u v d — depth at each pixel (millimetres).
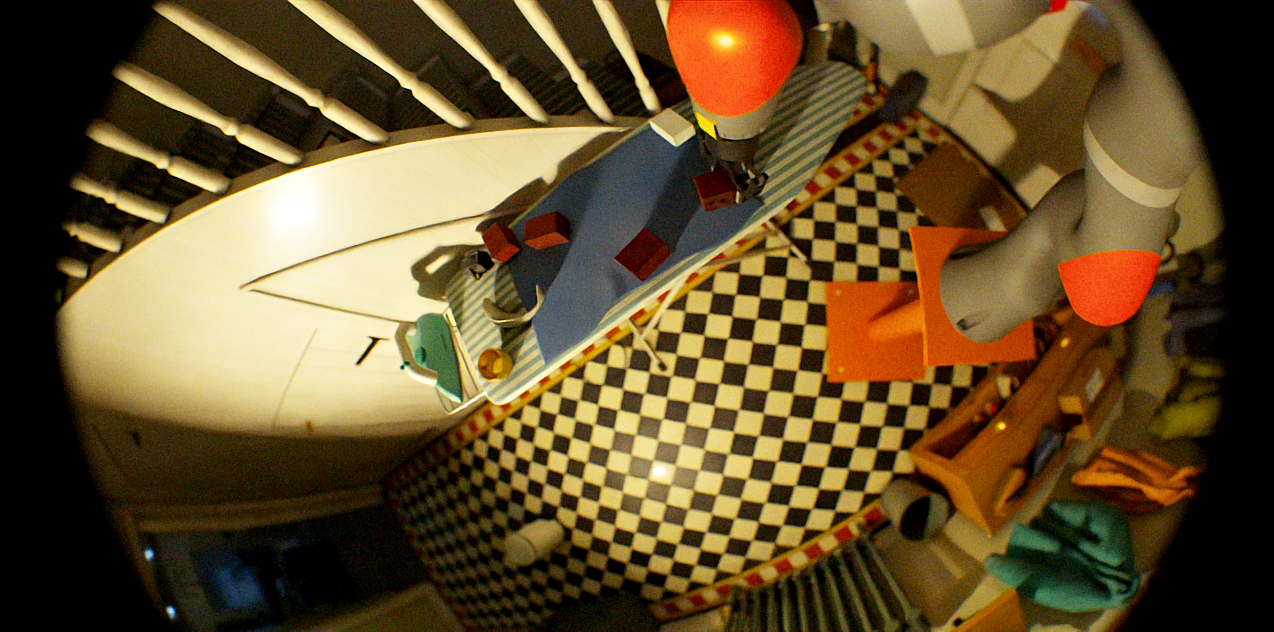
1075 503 251
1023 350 436
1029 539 310
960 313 484
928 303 543
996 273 373
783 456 1187
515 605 1357
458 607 1463
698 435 1313
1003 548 411
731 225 546
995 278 377
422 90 372
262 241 346
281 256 399
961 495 651
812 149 527
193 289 258
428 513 1675
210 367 369
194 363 320
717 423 1301
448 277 768
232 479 648
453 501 1626
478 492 1582
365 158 397
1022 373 836
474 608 1427
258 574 2206
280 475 925
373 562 1807
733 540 1157
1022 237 308
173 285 209
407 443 1555
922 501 890
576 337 591
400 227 559
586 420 1477
